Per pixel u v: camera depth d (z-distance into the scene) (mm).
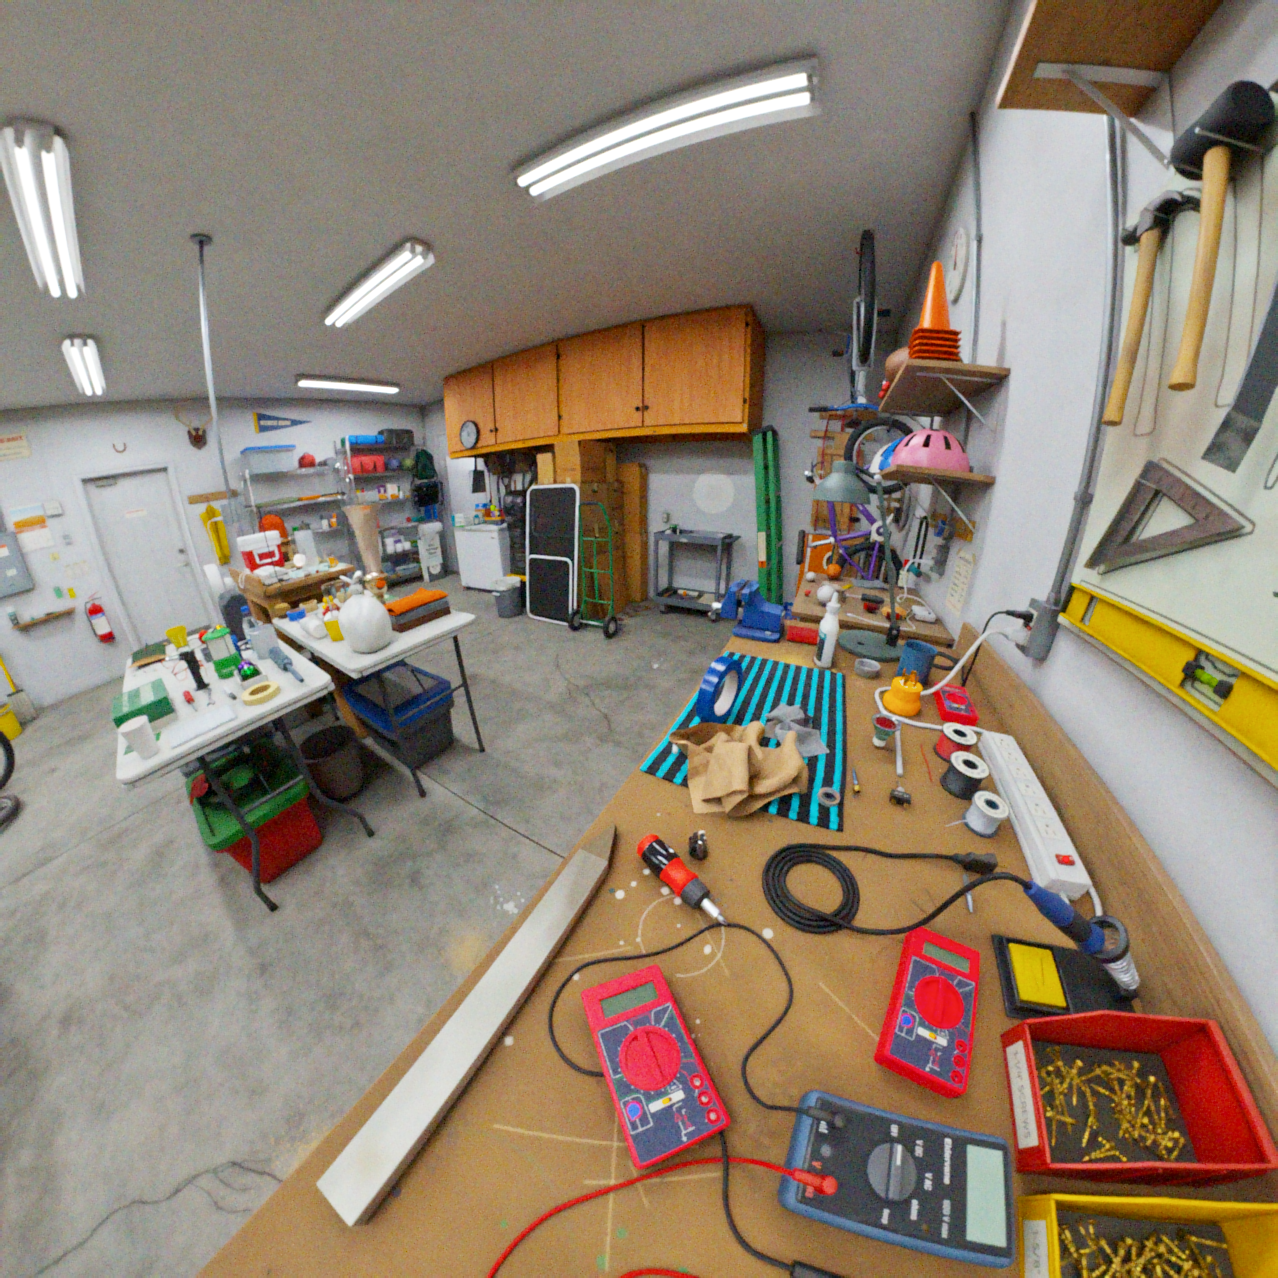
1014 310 616
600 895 352
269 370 2414
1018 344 623
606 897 350
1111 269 276
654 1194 129
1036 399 575
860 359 1581
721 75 612
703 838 389
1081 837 318
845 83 571
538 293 2124
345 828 1302
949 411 1148
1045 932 249
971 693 704
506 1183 129
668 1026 220
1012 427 694
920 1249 73
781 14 399
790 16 401
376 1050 630
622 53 547
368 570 1518
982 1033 189
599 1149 154
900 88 538
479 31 431
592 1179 137
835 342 2593
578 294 2185
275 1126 399
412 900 1068
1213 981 107
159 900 786
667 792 494
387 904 1036
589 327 2783
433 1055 188
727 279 1963
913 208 1051
